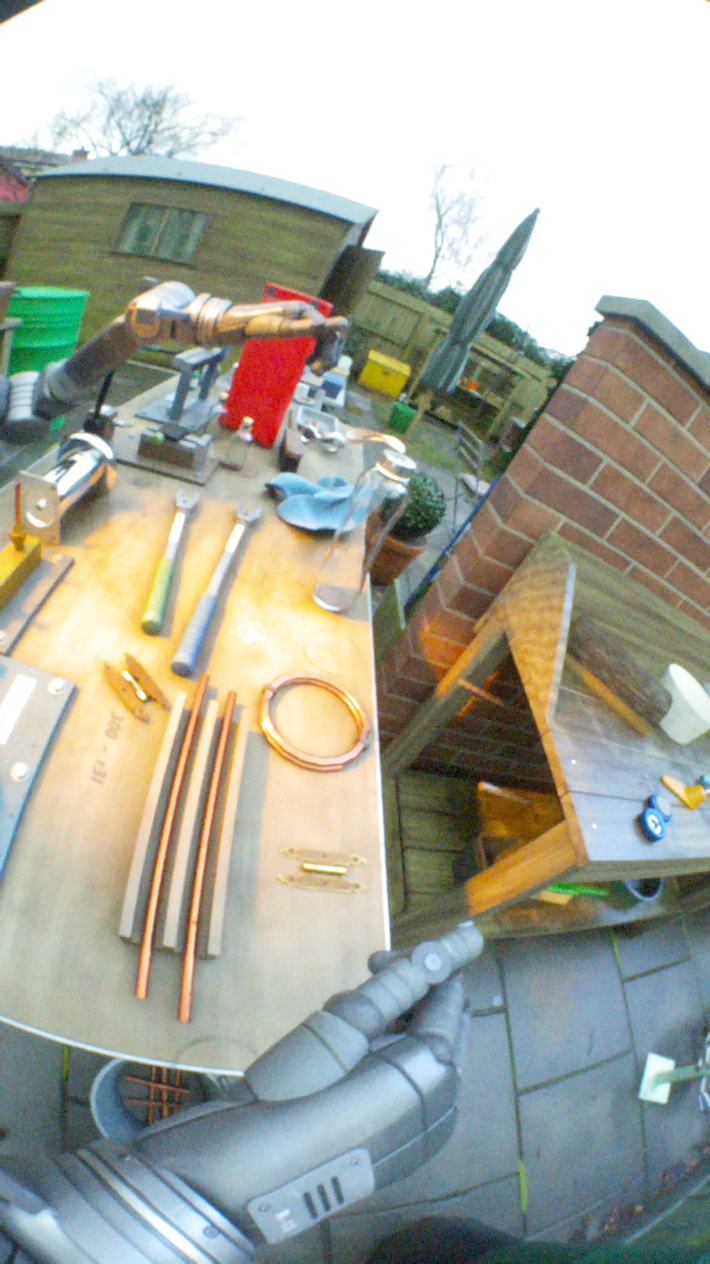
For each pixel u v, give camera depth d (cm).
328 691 51.0
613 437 69.8
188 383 77.8
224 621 51.3
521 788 155.8
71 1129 42.1
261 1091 8.4
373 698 53.5
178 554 55.8
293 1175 5.9
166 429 66.8
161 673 42.5
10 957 19.4
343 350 664.3
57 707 33.4
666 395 62.8
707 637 97.8
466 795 124.4
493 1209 53.1
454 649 105.9
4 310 115.1
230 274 309.2
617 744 70.9
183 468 70.0
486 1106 81.7
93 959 22.7
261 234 283.3
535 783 154.1
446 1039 11.3
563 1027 107.5
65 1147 37.4
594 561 81.9
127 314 36.2
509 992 112.7
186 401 89.5
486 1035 99.7
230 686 45.4
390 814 111.9
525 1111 82.0
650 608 90.6
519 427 567.9
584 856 50.6
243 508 70.4
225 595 54.4
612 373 61.3
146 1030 20.9
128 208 234.7
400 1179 8.4
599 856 50.6
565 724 67.7
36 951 20.8
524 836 122.2
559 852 55.7
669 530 83.5
